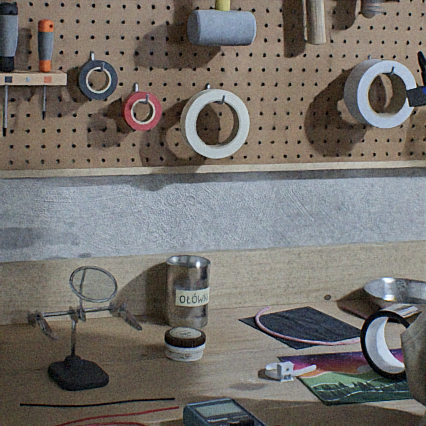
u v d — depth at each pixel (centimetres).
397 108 193.3
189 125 181.1
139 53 181.9
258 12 188.0
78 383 156.1
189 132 181.2
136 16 180.7
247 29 179.3
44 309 183.5
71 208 184.8
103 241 187.7
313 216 200.9
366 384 163.3
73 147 180.9
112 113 182.0
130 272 187.7
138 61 182.1
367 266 203.7
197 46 185.2
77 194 184.8
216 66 186.9
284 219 198.9
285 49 190.8
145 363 167.9
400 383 164.3
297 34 191.1
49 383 158.5
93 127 181.2
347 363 171.3
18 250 182.8
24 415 147.5
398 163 201.9
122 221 188.3
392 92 199.5
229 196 194.4
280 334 181.4
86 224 186.2
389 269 205.4
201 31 176.7
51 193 183.2
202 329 184.0
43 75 171.8
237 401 155.4
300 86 192.9
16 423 145.0
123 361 168.4
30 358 167.6
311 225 201.0
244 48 188.2
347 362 171.8
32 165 178.7
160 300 190.5
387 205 205.9
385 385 163.3
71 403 152.1
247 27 179.3
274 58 190.4
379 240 206.5
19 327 180.8
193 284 182.5
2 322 181.4
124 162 184.1
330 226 202.4
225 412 144.7
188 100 186.2
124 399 154.2
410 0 200.5
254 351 175.1
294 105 193.1
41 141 178.6
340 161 198.1
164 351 173.2
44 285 182.8
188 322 183.4
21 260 183.3
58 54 177.3
